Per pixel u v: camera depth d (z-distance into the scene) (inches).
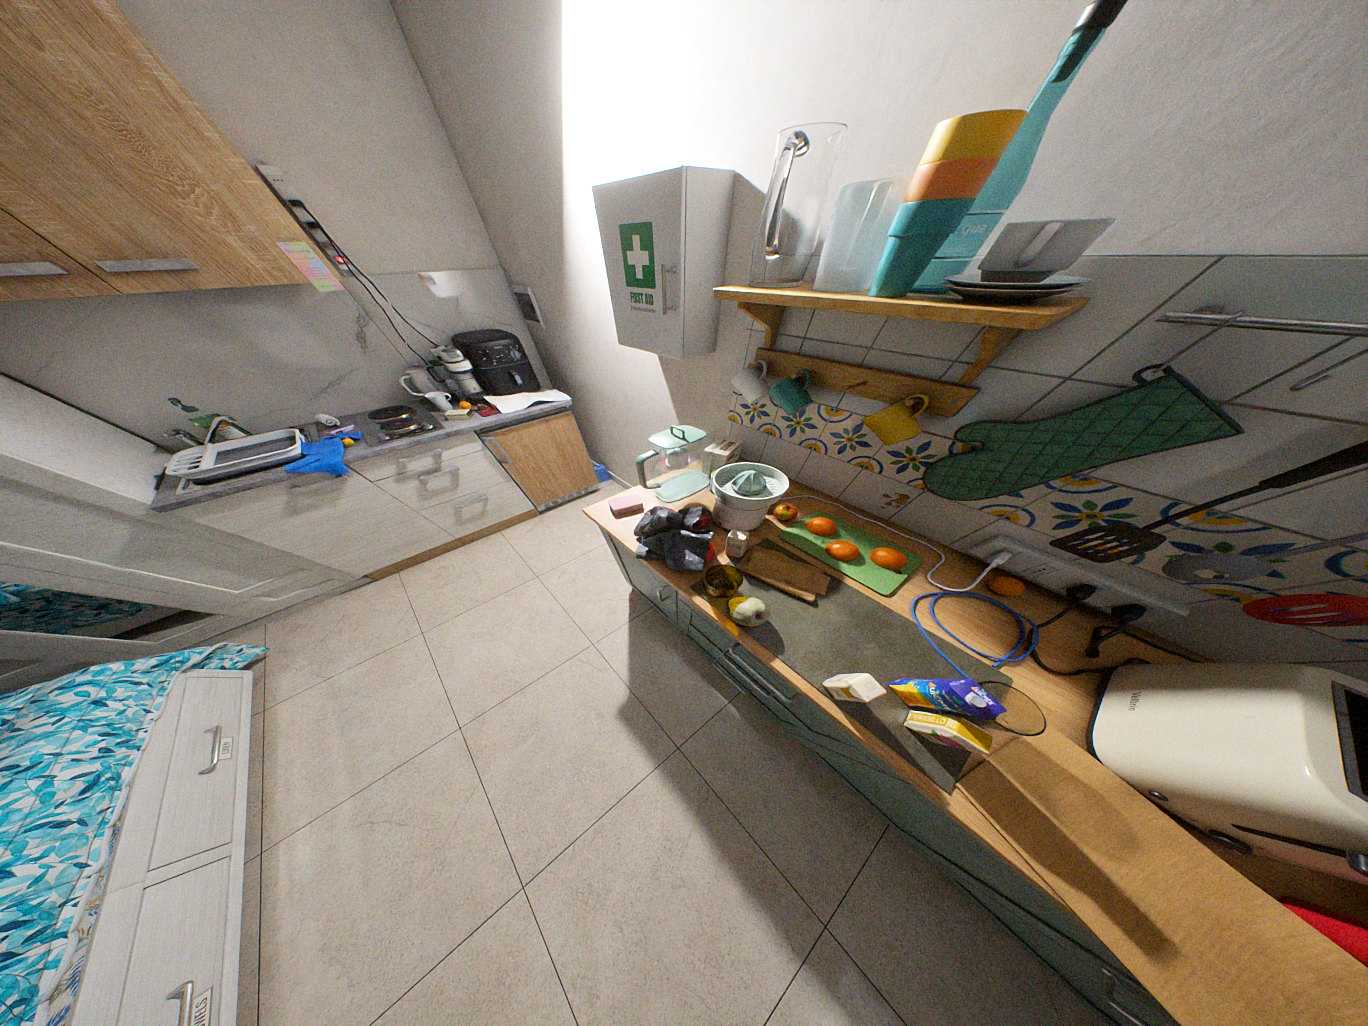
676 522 25.58
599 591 59.91
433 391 55.12
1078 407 15.70
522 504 70.19
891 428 21.58
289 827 36.28
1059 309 12.41
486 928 30.54
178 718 37.76
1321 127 9.72
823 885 32.04
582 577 62.53
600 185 23.76
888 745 17.19
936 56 13.34
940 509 26.23
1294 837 11.63
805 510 32.31
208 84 29.86
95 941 24.24
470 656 50.97
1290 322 11.14
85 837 26.73
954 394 19.93
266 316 41.59
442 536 63.63
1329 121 9.61
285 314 42.39
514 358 53.83
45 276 27.10
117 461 37.14
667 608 42.37
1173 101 10.86
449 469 53.73
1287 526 14.79
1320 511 13.93
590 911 31.16
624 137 24.53
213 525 40.40
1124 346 14.65
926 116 14.48
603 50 21.66
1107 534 17.85
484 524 67.94
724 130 19.94
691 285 25.18
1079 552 19.46
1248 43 9.66
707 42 17.87
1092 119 11.99
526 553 67.81
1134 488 17.49
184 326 38.54
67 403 37.98
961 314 13.68
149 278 29.87
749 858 33.57
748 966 28.58
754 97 18.01
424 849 34.67
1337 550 14.25
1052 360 16.49
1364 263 10.35
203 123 26.29
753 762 39.72
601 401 59.53
